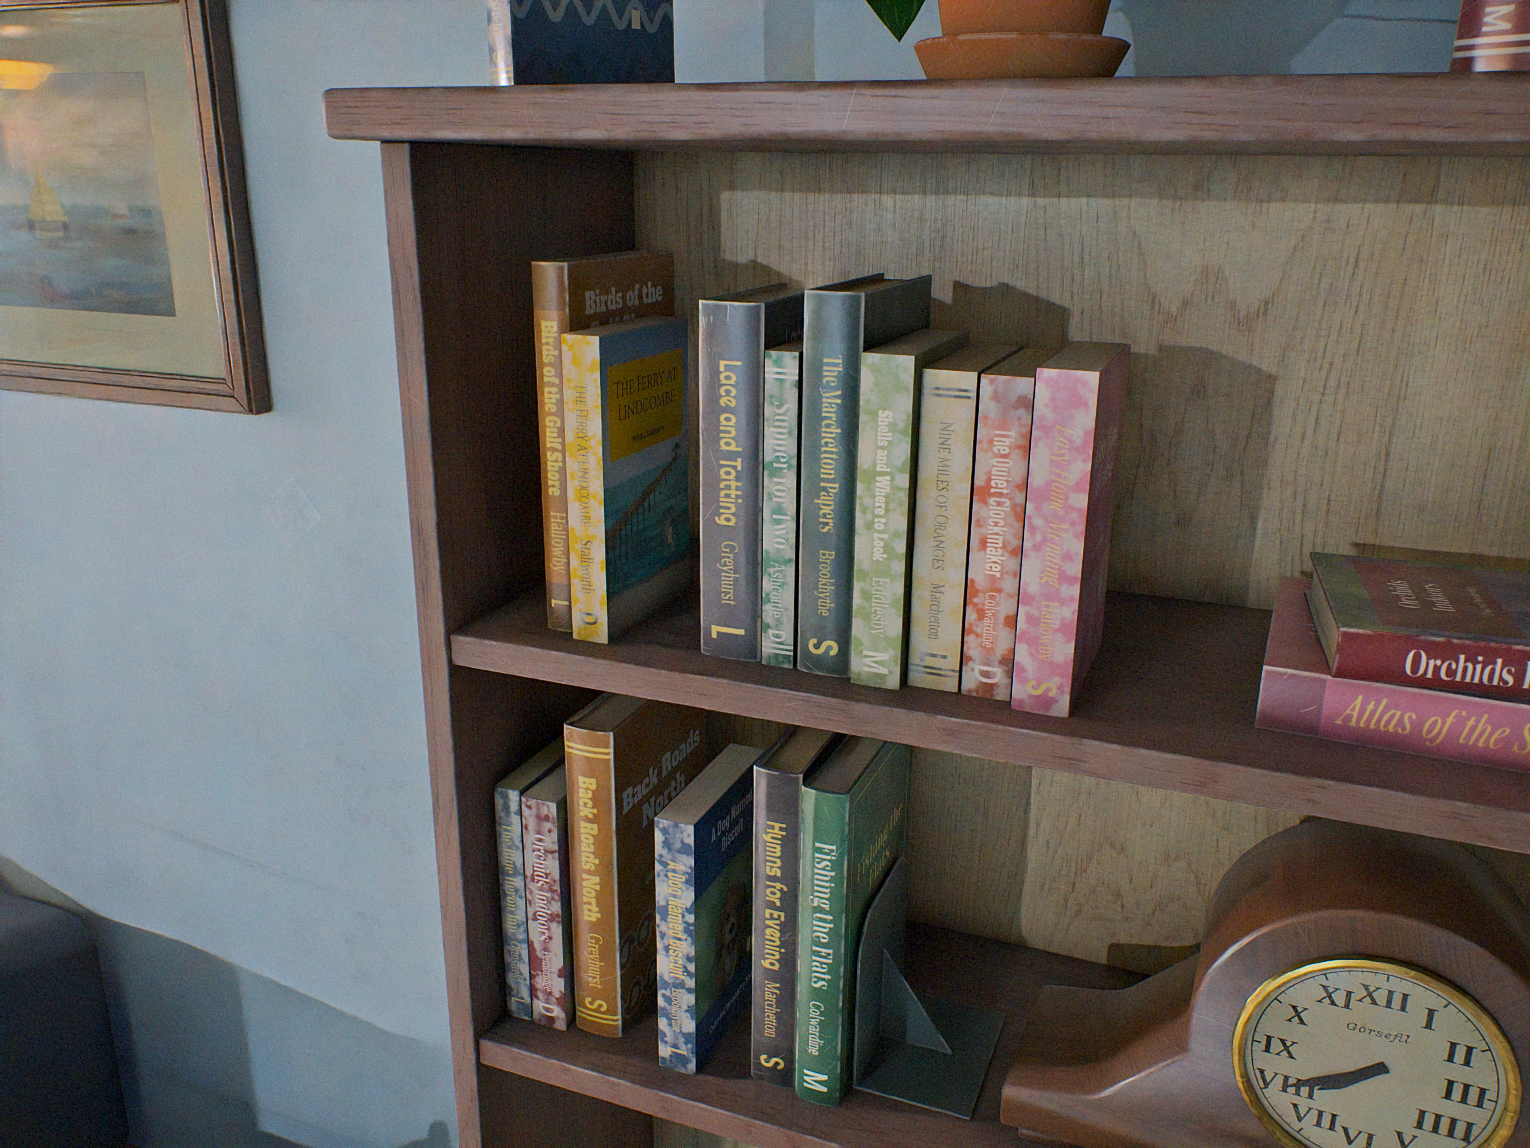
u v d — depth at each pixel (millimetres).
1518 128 458
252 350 1076
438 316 706
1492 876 695
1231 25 750
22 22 1067
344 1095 1333
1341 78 475
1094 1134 731
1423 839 702
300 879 1264
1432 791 575
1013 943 956
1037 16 557
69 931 1321
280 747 1221
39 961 1262
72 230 1112
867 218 841
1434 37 714
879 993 831
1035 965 929
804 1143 763
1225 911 715
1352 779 585
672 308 823
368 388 1061
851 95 543
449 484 736
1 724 1371
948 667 675
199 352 1098
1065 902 930
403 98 624
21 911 1326
